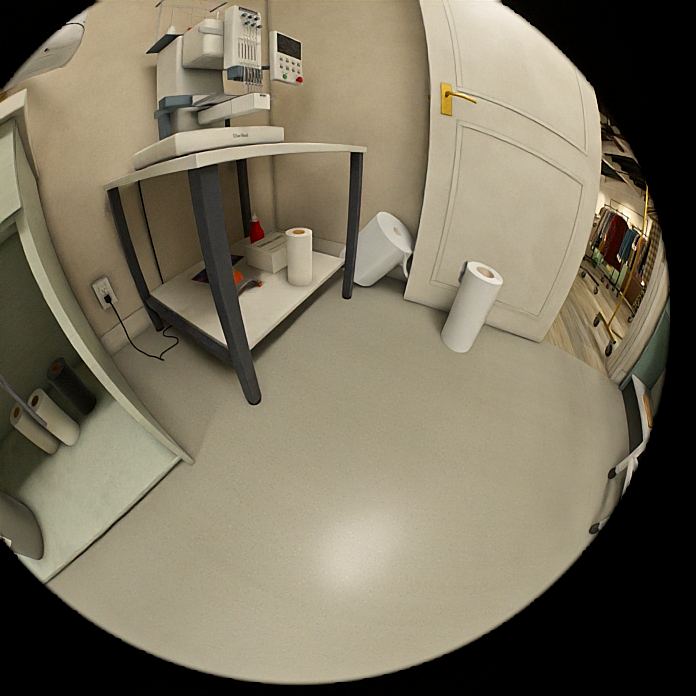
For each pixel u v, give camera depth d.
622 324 0.797
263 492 0.534
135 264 0.824
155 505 0.455
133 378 0.822
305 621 0.202
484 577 0.179
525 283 0.775
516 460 0.470
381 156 0.993
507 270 0.804
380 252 1.044
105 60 0.265
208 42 0.342
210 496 0.511
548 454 0.422
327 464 0.600
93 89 0.331
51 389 0.606
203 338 0.739
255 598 0.266
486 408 0.666
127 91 0.461
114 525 0.355
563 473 0.319
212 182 0.351
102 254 0.740
